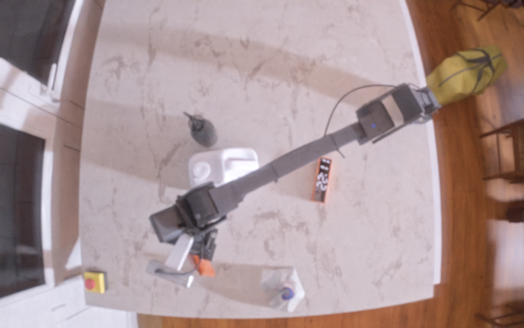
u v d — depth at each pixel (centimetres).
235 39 104.7
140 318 173.0
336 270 92.9
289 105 100.9
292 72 102.7
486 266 177.4
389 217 95.4
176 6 107.1
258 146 98.8
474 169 188.5
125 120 100.2
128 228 94.7
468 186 186.7
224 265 93.1
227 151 75.3
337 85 102.1
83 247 93.4
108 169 97.6
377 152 98.6
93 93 101.8
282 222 95.2
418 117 55.6
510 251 178.5
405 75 103.0
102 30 106.0
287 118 100.2
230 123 99.9
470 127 193.3
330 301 91.3
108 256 93.1
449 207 184.5
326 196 96.4
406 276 92.3
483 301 173.0
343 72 102.9
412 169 97.8
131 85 102.1
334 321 173.9
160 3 107.5
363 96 101.6
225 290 91.9
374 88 102.1
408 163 98.1
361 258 93.4
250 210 95.8
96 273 88.1
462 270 177.5
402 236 94.4
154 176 97.3
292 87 101.9
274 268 93.0
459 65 165.3
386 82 102.5
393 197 96.3
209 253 61.1
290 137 99.3
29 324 75.2
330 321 173.9
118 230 94.5
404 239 94.2
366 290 91.7
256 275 92.7
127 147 98.7
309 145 55.4
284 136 99.3
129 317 163.4
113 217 95.1
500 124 194.0
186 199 53.4
